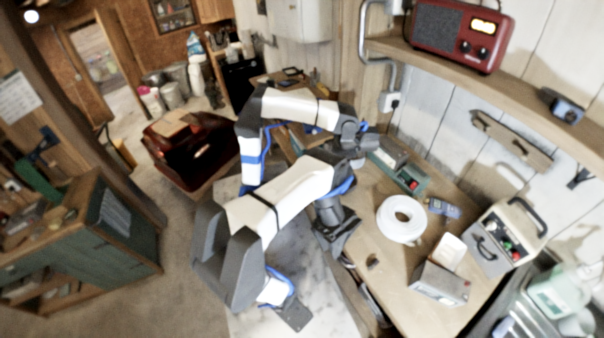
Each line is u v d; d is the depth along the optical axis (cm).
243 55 263.2
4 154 56.1
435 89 70.8
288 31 113.9
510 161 53.5
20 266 56.2
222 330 109.0
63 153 82.2
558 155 38.5
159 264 139.1
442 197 74.5
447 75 41.9
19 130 58.2
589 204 32.4
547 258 45.5
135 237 117.8
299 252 63.3
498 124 52.0
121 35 244.8
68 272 79.7
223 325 111.4
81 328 91.4
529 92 34.7
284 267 59.9
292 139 169.5
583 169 32.4
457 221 66.5
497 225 45.4
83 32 348.0
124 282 113.0
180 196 189.7
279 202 25.4
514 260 40.7
